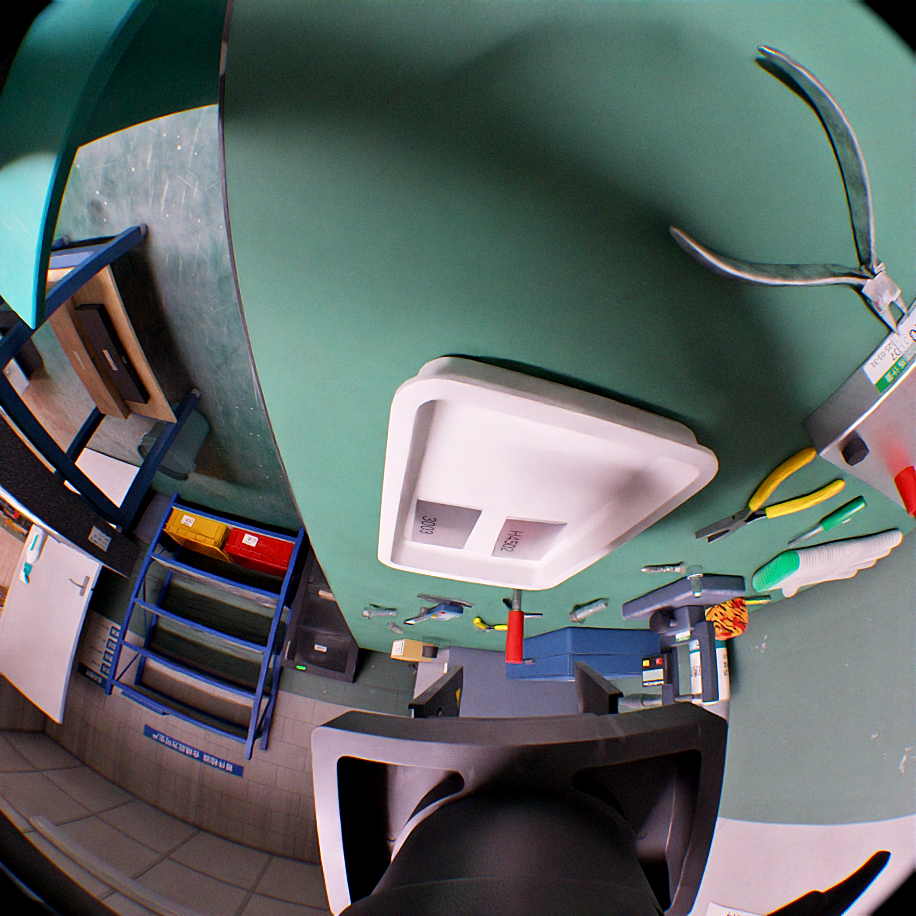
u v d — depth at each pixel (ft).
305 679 7.335
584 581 1.094
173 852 2.689
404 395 0.382
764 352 0.345
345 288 0.364
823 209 0.180
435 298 0.368
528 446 0.540
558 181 0.250
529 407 0.377
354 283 0.358
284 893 2.972
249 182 0.255
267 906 2.363
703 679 0.888
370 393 0.500
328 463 0.665
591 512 0.688
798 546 0.803
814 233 0.206
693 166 0.206
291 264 0.338
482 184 0.262
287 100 0.190
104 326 2.454
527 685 2.814
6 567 14.374
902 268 0.168
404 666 8.108
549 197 0.264
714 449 0.509
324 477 0.711
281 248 0.321
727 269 0.246
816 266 0.224
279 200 0.275
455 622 1.881
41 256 0.251
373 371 0.465
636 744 0.187
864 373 0.295
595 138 0.210
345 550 1.070
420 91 0.192
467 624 1.900
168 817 3.869
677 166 0.211
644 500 0.566
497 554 0.897
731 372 0.383
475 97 0.195
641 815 0.186
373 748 0.214
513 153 0.234
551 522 0.728
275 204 0.278
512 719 0.292
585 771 0.216
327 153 0.239
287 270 0.344
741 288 0.290
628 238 0.282
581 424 0.389
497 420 0.501
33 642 3.562
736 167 0.191
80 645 5.556
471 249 0.317
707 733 0.177
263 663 6.204
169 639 6.768
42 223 0.203
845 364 0.314
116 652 5.100
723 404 0.429
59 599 4.426
